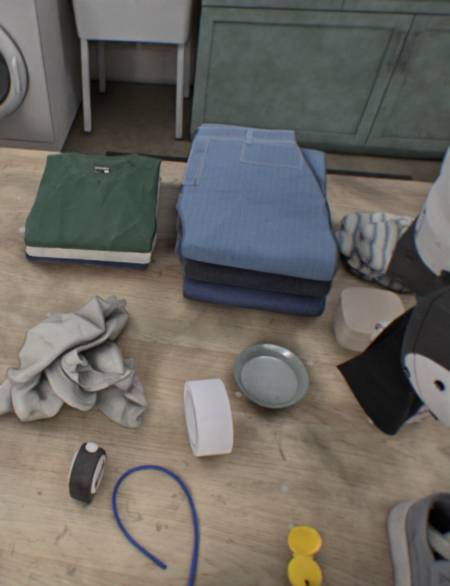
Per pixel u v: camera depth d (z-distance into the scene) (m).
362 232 1.020
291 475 0.765
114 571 0.694
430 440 0.790
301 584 0.664
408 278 0.490
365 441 0.793
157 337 0.931
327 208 0.904
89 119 2.817
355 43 2.231
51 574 0.694
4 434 0.825
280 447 0.793
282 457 0.783
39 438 0.818
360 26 2.170
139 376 0.882
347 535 0.710
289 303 0.917
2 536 0.727
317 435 0.802
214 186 0.952
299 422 0.817
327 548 0.701
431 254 0.393
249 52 2.343
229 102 2.541
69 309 0.980
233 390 0.858
